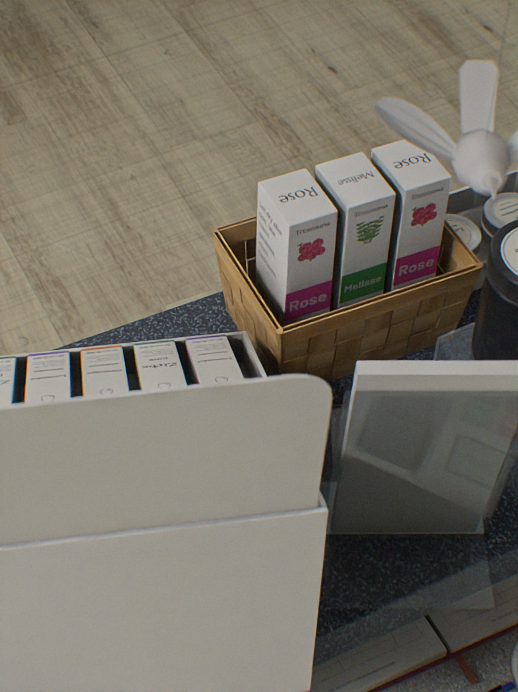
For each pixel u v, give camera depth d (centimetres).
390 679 104.3
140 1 313.6
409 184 92.3
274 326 92.5
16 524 65.4
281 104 288.2
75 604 71.5
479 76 63.6
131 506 65.7
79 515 65.6
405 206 93.1
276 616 75.8
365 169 93.3
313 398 60.4
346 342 96.9
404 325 98.7
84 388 87.5
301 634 77.7
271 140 279.8
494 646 107.9
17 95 288.5
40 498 63.7
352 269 95.4
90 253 255.7
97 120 283.2
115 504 65.3
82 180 270.0
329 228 91.2
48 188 268.1
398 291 95.2
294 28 307.5
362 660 104.7
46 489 63.1
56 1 312.9
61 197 266.4
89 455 61.3
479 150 61.5
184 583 71.7
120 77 293.6
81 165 273.2
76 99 287.9
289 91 291.4
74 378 98.2
